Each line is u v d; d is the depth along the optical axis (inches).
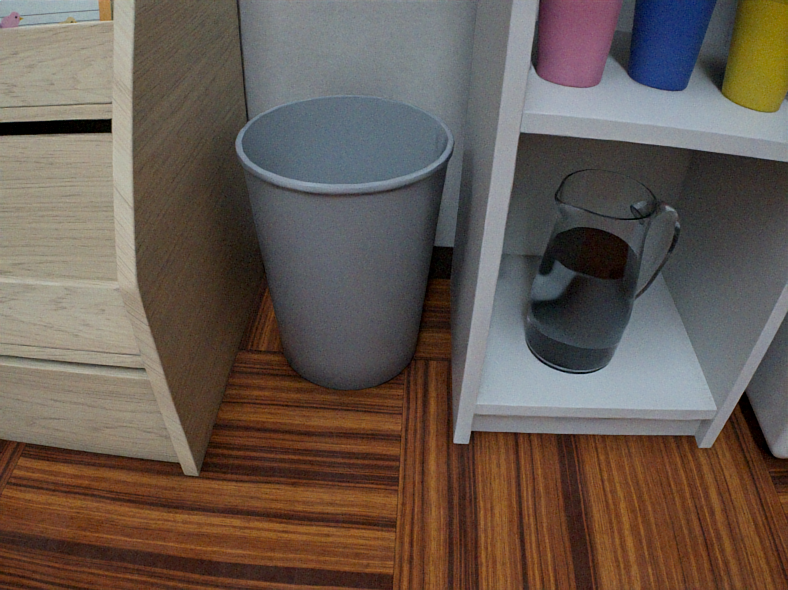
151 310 20.38
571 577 23.07
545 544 24.22
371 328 27.39
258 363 31.35
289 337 29.05
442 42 28.22
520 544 24.21
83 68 19.81
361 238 23.70
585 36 18.62
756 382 28.39
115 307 21.51
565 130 18.35
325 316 26.62
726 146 18.33
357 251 24.09
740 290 25.18
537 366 28.32
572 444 28.24
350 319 26.70
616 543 24.25
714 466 27.30
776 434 26.13
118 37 16.95
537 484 26.50
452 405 29.84
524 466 27.23
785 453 25.94
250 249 33.38
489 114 20.41
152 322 20.51
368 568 23.17
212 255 26.82
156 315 20.84
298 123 28.33
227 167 28.06
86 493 24.68
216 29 24.40
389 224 23.73
